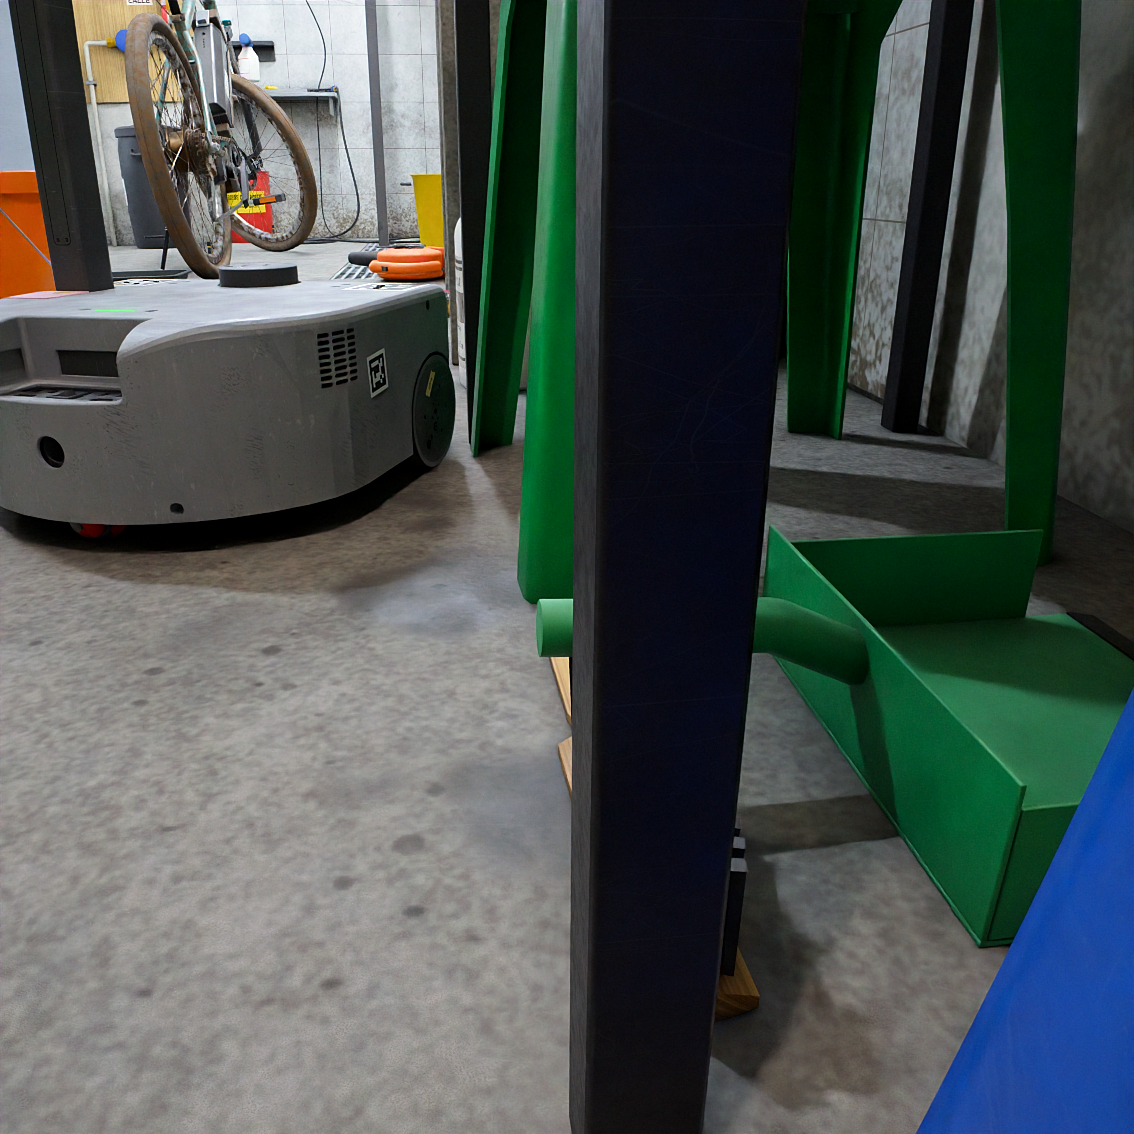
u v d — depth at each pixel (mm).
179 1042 274
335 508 735
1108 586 597
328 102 4068
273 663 498
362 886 339
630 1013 200
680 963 196
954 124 853
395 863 351
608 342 142
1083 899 80
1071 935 81
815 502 754
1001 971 98
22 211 1415
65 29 713
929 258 900
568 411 534
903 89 976
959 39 823
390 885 340
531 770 409
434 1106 256
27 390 647
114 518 623
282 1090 260
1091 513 733
